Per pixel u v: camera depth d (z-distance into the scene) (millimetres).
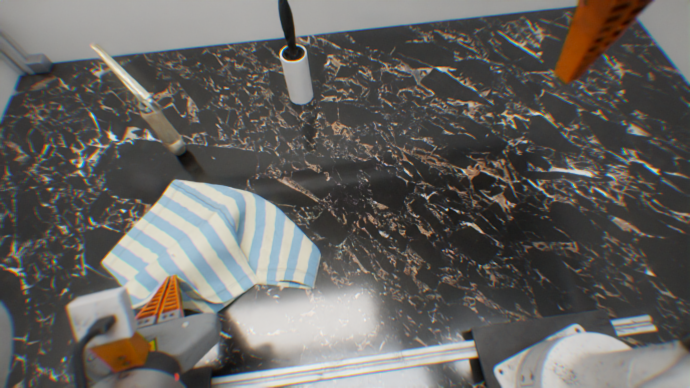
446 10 766
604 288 506
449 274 521
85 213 583
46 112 688
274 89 703
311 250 528
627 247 534
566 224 554
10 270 540
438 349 455
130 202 590
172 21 708
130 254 545
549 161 609
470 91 688
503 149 622
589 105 664
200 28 729
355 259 535
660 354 265
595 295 502
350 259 535
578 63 238
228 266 512
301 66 607
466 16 785
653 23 738
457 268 525
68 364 476
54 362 478
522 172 600
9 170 627
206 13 703
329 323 493
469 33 766
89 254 549
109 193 600
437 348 456
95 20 686
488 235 548
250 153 631
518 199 576
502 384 426
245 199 550
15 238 565
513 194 580
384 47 752
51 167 627
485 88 691
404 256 535
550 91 683
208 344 348
